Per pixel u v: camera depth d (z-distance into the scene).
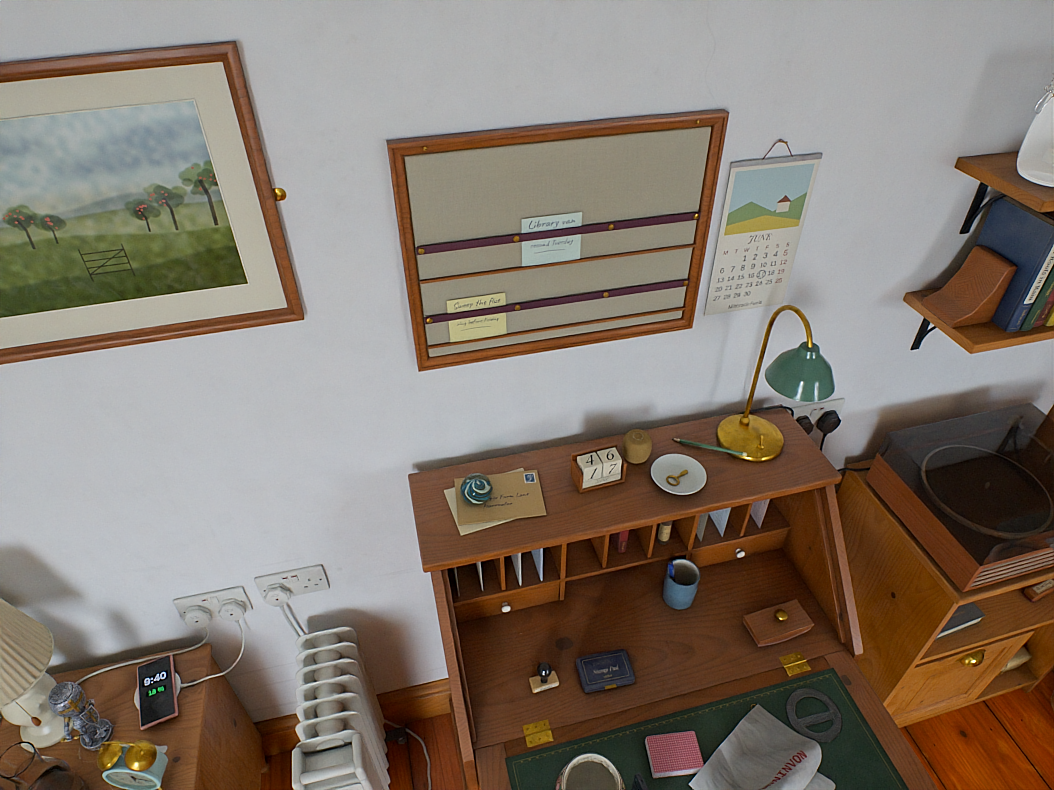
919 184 1.229
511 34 0.902
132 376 1.076
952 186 1.251
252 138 0.886
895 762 1.150
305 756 1.350
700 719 1.216
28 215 0.883
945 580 1.412
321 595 1.533
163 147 0.875
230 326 1.046
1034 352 1.640
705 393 1.433
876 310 1.406
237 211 0.951
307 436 1.240
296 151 0.927
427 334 1.151
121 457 1.166
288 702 1.778
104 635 1.439
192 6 0.793
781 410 1.453
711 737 1.190
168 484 1.228
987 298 1.260
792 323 1.369
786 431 1.402
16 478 1.138
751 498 1.266
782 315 1.348
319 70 0.871
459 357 1.193
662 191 1.091
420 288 1.096
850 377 1.520
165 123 0.858
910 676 1.620
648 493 1.274
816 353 1.121
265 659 1.634
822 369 1.125
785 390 1.140
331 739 1.349
